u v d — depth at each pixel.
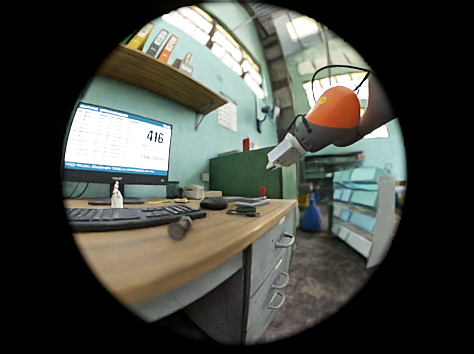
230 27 1.481
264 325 0.296
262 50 2.914
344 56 3.175
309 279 0.698
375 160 2.882
